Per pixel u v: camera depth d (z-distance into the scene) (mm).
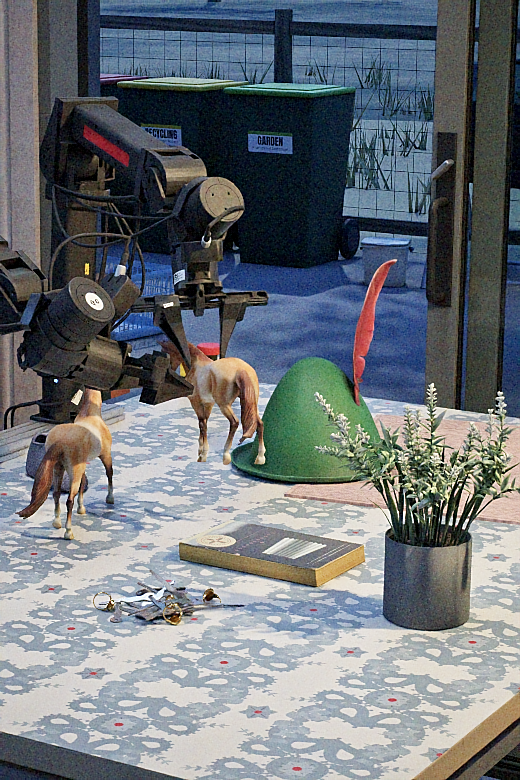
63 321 2104
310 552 2139
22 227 3646
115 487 2465
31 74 3570
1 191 3660
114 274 2211
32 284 2161
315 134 9162
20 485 2469
